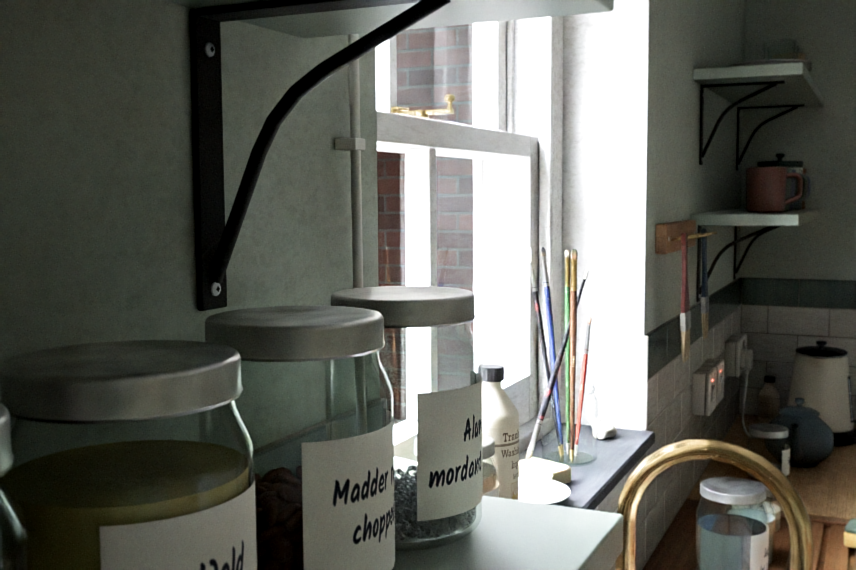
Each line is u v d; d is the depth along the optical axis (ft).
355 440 1.280
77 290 1.452
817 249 8.246
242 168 1.819
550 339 4.553
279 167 1.931
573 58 5.078
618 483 4.542
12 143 1.335
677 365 5.821
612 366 5.128
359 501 1.291
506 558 1.565
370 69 2.261
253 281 1.863
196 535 0.977
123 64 1.525
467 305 1.622
